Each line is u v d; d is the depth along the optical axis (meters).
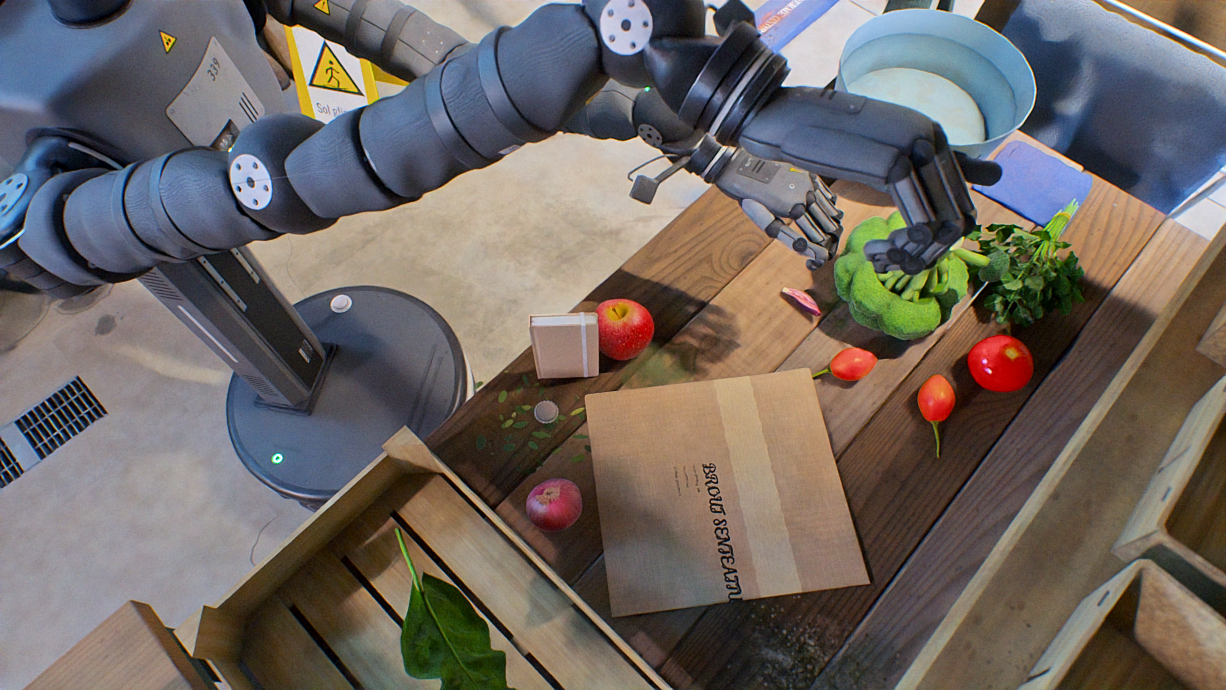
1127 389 0.454
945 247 0.409
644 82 0.427
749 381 0.937
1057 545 0.410
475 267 2.053
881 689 0.774
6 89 0.680
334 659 0.792
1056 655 0.357
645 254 1.034
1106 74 1.092
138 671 0.767
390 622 0.798
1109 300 0.995
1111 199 1.075
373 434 1.543
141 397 1.872
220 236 0.586
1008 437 0.904
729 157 0.767
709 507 0.862
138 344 1.943
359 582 0.817
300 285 2.028
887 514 0.861
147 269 0.708
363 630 0.794
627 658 0.789
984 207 1.070
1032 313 0.949
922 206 0.383
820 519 0.854
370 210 0.542
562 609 0.803
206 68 0.814
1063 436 0.905
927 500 0.868
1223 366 0.461
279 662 0.780
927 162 0.383
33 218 0.638
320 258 2.069
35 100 0.676
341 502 0.798
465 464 0.891
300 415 1.563
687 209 1.070
